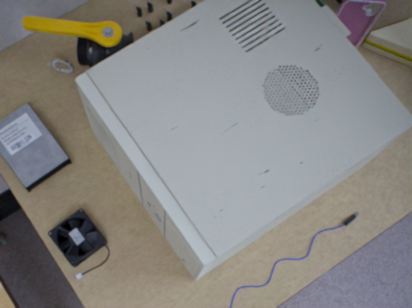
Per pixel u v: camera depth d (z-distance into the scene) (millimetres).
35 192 886
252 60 722
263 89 712
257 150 690
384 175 894
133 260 857
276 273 853
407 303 1574
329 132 696
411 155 903
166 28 734
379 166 898
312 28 735
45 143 879
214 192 676
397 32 911
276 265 856
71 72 934
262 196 674
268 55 724
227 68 719
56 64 945
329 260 858
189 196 674
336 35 732
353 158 687
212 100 708
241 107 705
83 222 854
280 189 677
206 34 732
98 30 837
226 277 851
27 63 945
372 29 963
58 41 956
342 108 705
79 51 873
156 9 973
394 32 910
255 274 852
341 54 725
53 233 843
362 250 1614
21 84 935
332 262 857
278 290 846
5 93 931
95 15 970
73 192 886
